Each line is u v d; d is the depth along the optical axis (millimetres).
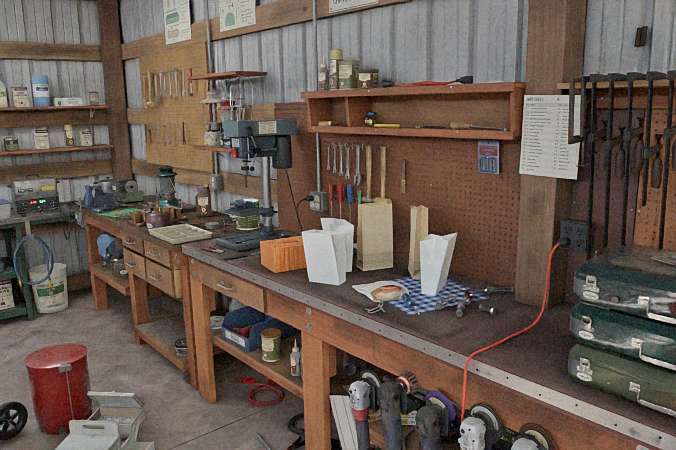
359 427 1995
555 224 1955
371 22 2701
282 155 3069
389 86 2337
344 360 2670
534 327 1852
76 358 2884
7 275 4338
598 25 1893
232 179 3869
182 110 4246
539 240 1997
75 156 5105
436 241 2152
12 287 4874
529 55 1916
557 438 1496
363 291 2199
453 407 1721
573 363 1451
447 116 2352
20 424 2885
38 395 2835
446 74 2411
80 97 5055
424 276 2177
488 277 2333
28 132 4816
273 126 2970
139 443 2730
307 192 3199
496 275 2301
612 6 1847
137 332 3908
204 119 4001
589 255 1799
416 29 2499
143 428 2945
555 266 2002
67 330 4286
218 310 4111
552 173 1918
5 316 4371
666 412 1281
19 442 2818
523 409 1566
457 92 2083
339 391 2475
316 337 2285
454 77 2381
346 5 2754
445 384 1780
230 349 2992
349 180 2908
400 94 2299
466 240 2392
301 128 3151
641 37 1776
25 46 4664
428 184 2506
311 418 2408
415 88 2233
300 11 3035
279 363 2757
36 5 4701
